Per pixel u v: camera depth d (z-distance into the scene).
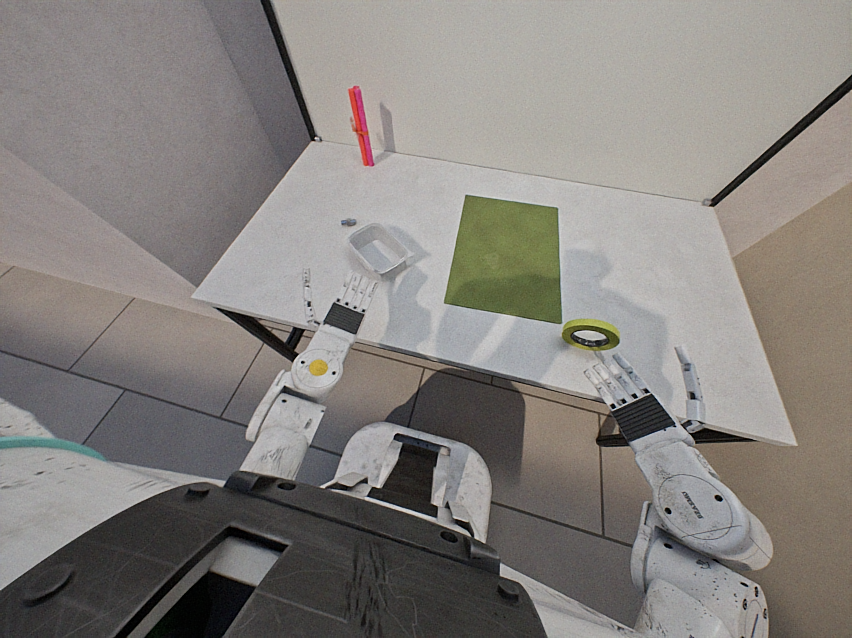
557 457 1.248
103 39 0.753
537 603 0.085
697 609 0.283
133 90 0.835
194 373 1.415
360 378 1.411
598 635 0.075
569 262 0.860
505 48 0.770
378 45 0.834
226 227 1.246
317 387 0.443
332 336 0.502
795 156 0.904
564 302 0.790
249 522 0.077
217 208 1.183
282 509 0.090
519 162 1.033
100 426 1.293
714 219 0.955
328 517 0.093
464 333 0.741
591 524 1.133
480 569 0.087
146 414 1.320
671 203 0.992
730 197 1.059
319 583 0.064
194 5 0.937
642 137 0.871
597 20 0.685
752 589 0.282
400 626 0.059
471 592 0.072
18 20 0.623
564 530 1.123
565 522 1.136
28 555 0.061
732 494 0.302
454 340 0.731
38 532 0.066
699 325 0.759
